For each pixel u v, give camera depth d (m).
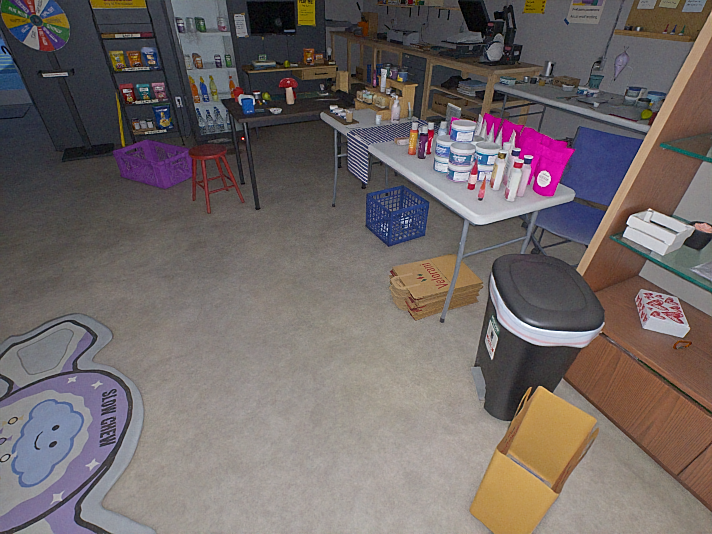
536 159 1.787
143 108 4.385
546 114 4.272
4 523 1.321
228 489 1.431
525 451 1.490
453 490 1.439
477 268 2.577
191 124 4.375
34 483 1.428
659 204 1.526
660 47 3.182
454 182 1.895
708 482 1.326
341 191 3.512
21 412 1.661
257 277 2.467
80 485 1.424
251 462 1.513
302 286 2.400
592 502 1.411
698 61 1.142
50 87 3.936
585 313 1.297
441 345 2.020
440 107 4.957
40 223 2.980
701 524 1.358
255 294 2.332
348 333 2.081
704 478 1.334
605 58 3.564
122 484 1.441
